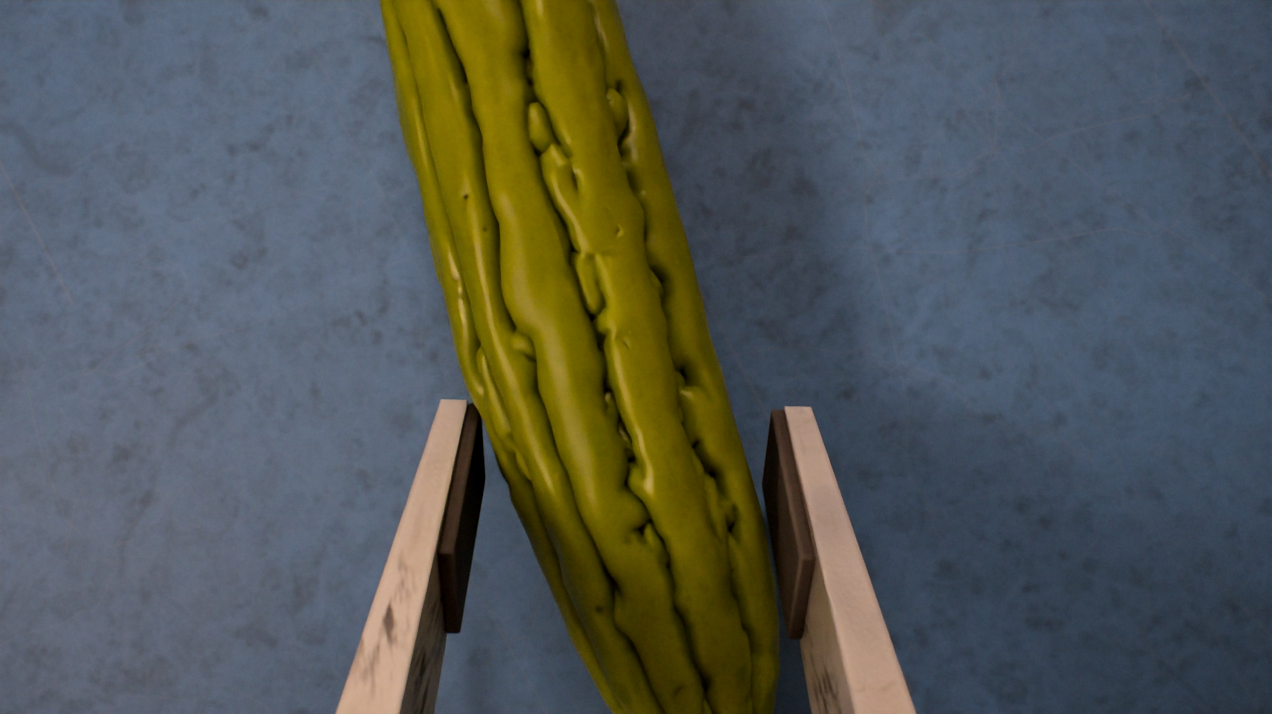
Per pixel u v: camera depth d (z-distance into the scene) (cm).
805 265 17.5
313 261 17.9
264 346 17.8
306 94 18.1
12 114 18.2
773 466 15.7
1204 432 17.1
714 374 14.6
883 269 17.5
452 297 14.8
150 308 18.0
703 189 17.7
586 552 14.3
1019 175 17.5
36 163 18.2
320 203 17.9
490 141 14.1
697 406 14.4
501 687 17.4
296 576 17.6
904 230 17.5
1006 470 17.2
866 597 12.6
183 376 17.9
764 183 17.6
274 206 18.0
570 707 17.3
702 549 14.1
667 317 14.5
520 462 14.7
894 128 17.6
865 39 17.7
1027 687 17.0
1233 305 17.2
